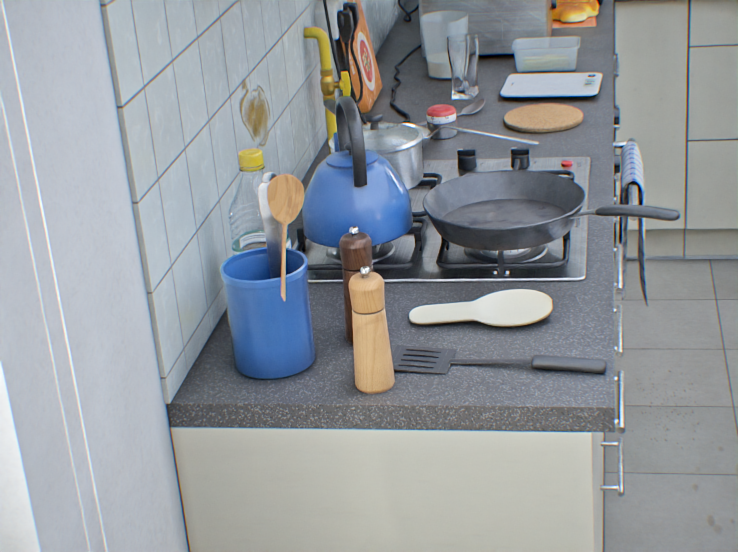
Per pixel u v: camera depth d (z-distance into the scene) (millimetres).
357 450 1894
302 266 1921
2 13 1417
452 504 1906
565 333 2012
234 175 2241
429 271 2245
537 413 1825
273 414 1892
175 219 1939
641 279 3178
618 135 4257
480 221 2300
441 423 1855
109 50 1707
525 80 3183
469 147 2828
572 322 2044
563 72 3284
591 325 2030
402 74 3383
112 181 1720
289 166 2619
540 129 2871
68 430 1578
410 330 2062
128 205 1776
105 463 1690
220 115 2164
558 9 3731
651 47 4129
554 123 2890
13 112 1441
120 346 1744
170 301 1915
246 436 1914
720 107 4169
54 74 1546
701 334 3960
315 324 2108
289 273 1998
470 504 1901
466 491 1894
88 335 1639
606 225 2381
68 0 1588
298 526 1963
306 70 2769
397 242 2370
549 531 1899
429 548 1943
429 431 1863
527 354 1961
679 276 4337
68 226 1582
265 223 1920
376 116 2477
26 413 1466
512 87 3139
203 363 2016
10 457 1455
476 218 2314
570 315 2066
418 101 3160
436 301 2150
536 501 1882
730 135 4200
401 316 2110
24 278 1464
